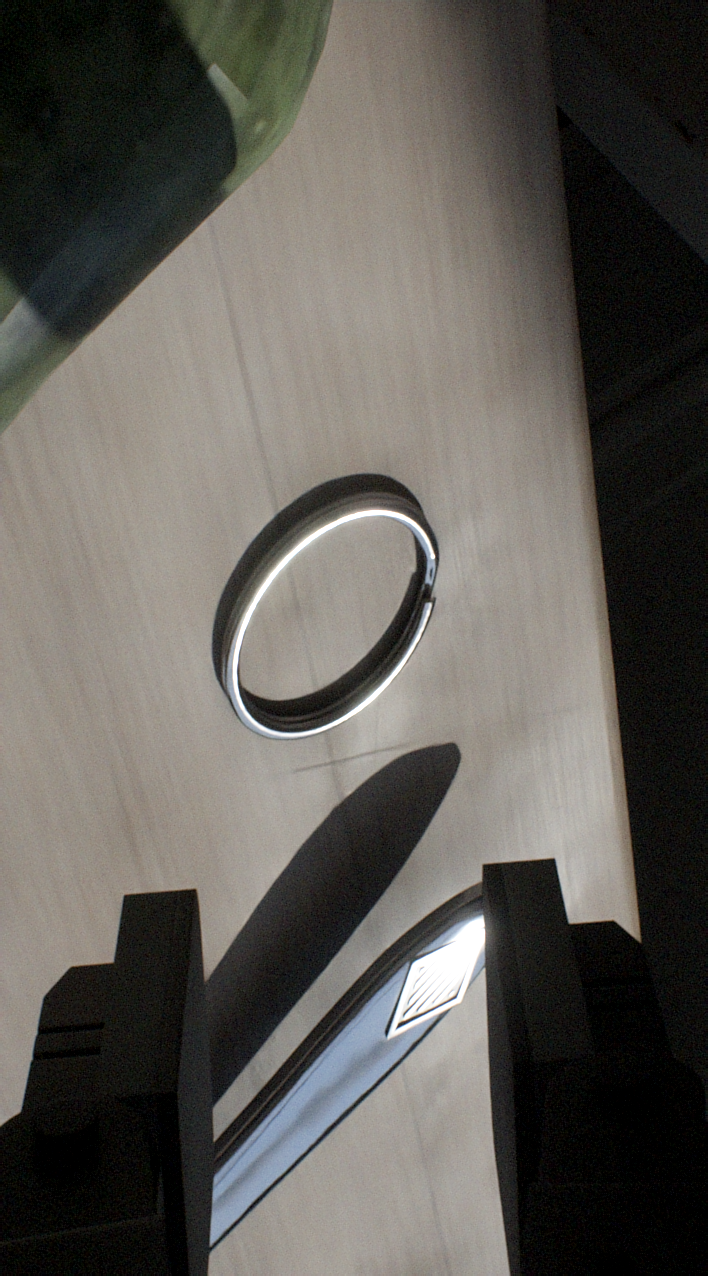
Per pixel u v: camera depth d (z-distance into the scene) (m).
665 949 1.192
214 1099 0.372
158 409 0.288
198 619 0.311
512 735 0.359
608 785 0.378
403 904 0.368
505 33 0.283
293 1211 0.401
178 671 0.315
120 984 0.208
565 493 0.334
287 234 0.283
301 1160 0.372
